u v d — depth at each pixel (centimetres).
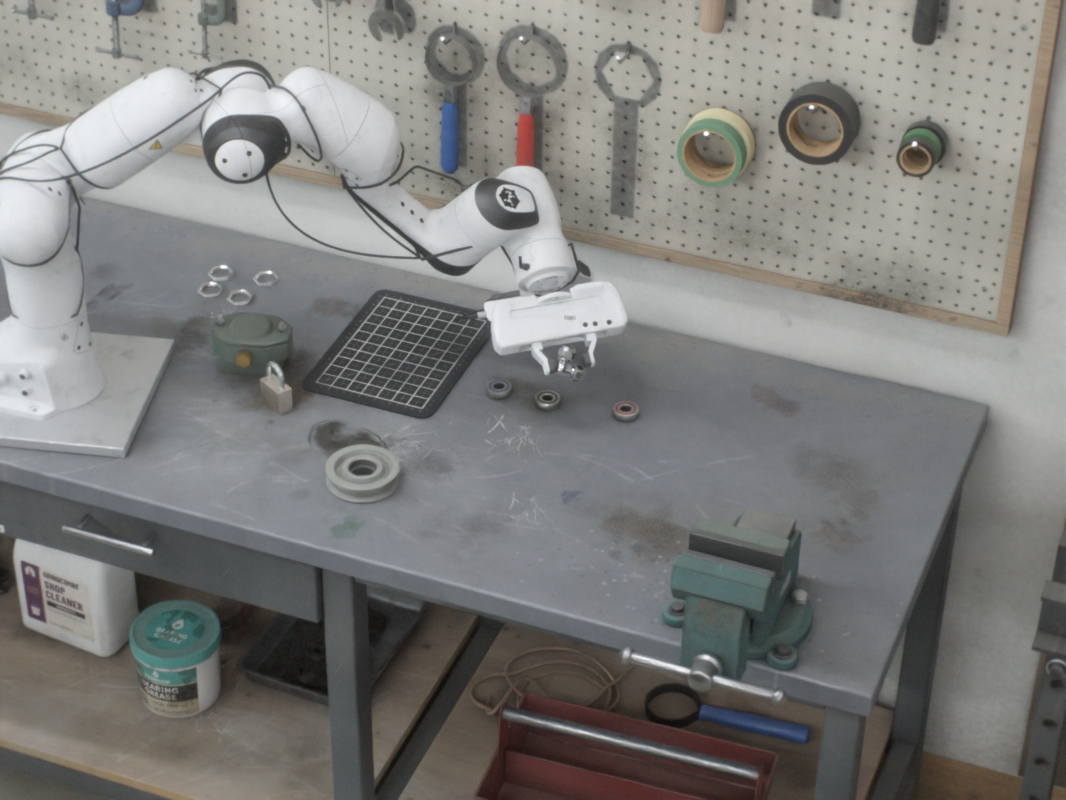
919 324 361.2
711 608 300.8
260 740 393.7
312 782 386.1
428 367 368.1
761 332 373.0
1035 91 329.1
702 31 344.0
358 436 354.0
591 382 366.1
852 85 339.8
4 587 421.5
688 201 361.3
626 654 304.5
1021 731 399.0
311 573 341.1
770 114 347.5
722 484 346.1
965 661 395.0
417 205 351.4
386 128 335.1
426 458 349.9
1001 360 359.4
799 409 361.3
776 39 340.2
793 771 389.8
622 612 323.0
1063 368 356.1
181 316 378.9
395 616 418.7
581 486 345.2
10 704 399.6
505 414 359.1
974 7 326.1
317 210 392.6
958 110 335.8
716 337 376.8
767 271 363.0
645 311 379.1
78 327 351.0
